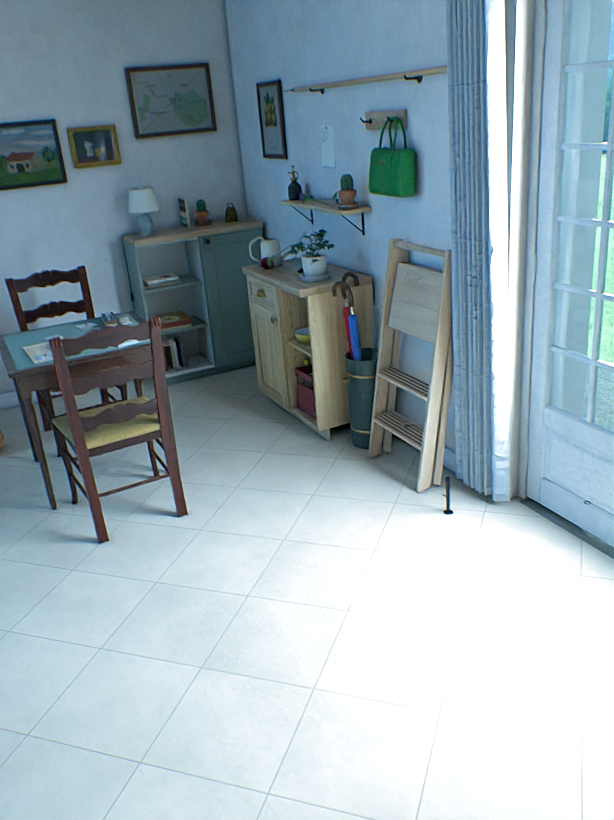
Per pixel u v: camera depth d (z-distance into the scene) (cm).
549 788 193.7
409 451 384.7
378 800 194.6
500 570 283.2
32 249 472.1
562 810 187.5
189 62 477.7
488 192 274.3
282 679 238.8
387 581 282.6
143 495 364.0
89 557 315.8
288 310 407.8
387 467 370.1
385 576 285.7
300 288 372.9
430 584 278.7
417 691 229.1
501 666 236.1
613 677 227.8
